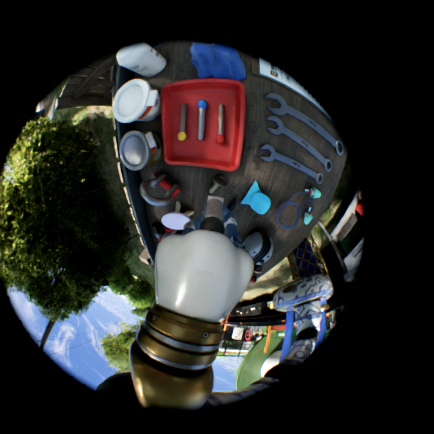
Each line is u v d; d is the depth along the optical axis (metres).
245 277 0.054
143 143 0.171
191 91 0.104
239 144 0.143
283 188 0.167
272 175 0.166
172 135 0.195
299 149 0.088
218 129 0.147
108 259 1.800
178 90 0.105
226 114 0.124
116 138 0.261
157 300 0.059
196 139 0.188
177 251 0.064
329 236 0.314
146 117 0.152
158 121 0.181
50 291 0.756
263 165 0.164
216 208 0.082
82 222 1.270
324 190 0.086
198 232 0.064
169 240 0.075
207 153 0.203
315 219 0.141
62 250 1.141
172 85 0.088
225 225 0.158
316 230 0.552
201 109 0.123
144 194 0.214
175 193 0.265
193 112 0.144
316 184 0.099
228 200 0.262
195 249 0.056
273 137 0.111
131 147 0.190
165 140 0.191
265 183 0.187
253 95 0.065
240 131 0.125
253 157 0.165
